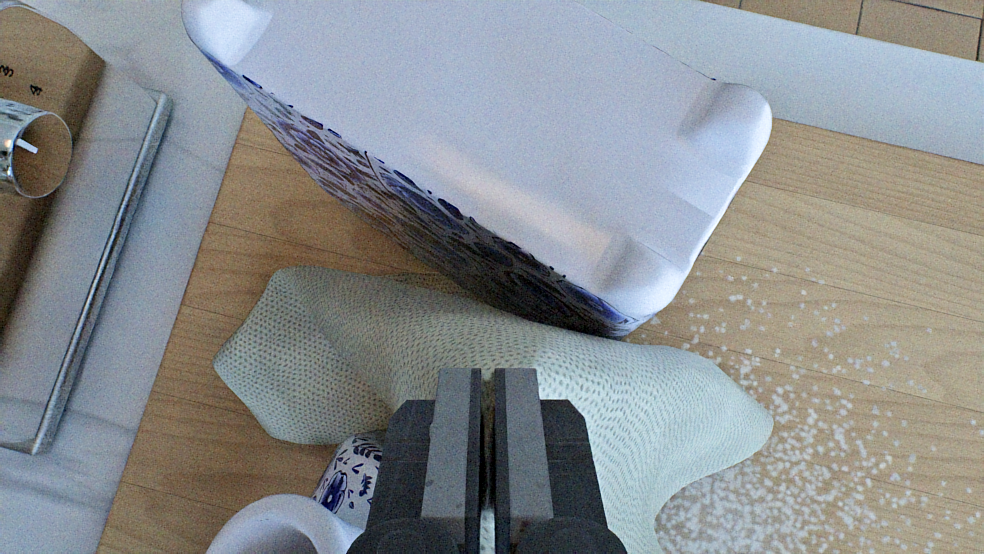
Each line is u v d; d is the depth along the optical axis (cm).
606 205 17.7
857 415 37.1
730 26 43.0
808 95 42.2
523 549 8.0
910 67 42.5
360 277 26.8
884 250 38.7
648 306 16.6
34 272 33.9
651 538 24.9
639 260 16.3
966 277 38.4
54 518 38.0
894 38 125.1
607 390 15.6
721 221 39.0
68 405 39.0
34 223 33.2
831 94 42.2
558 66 18.3
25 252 33.0
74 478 38.3
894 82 42.4
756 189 39.3
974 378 37.5
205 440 36.9
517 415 10.5
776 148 39.7
